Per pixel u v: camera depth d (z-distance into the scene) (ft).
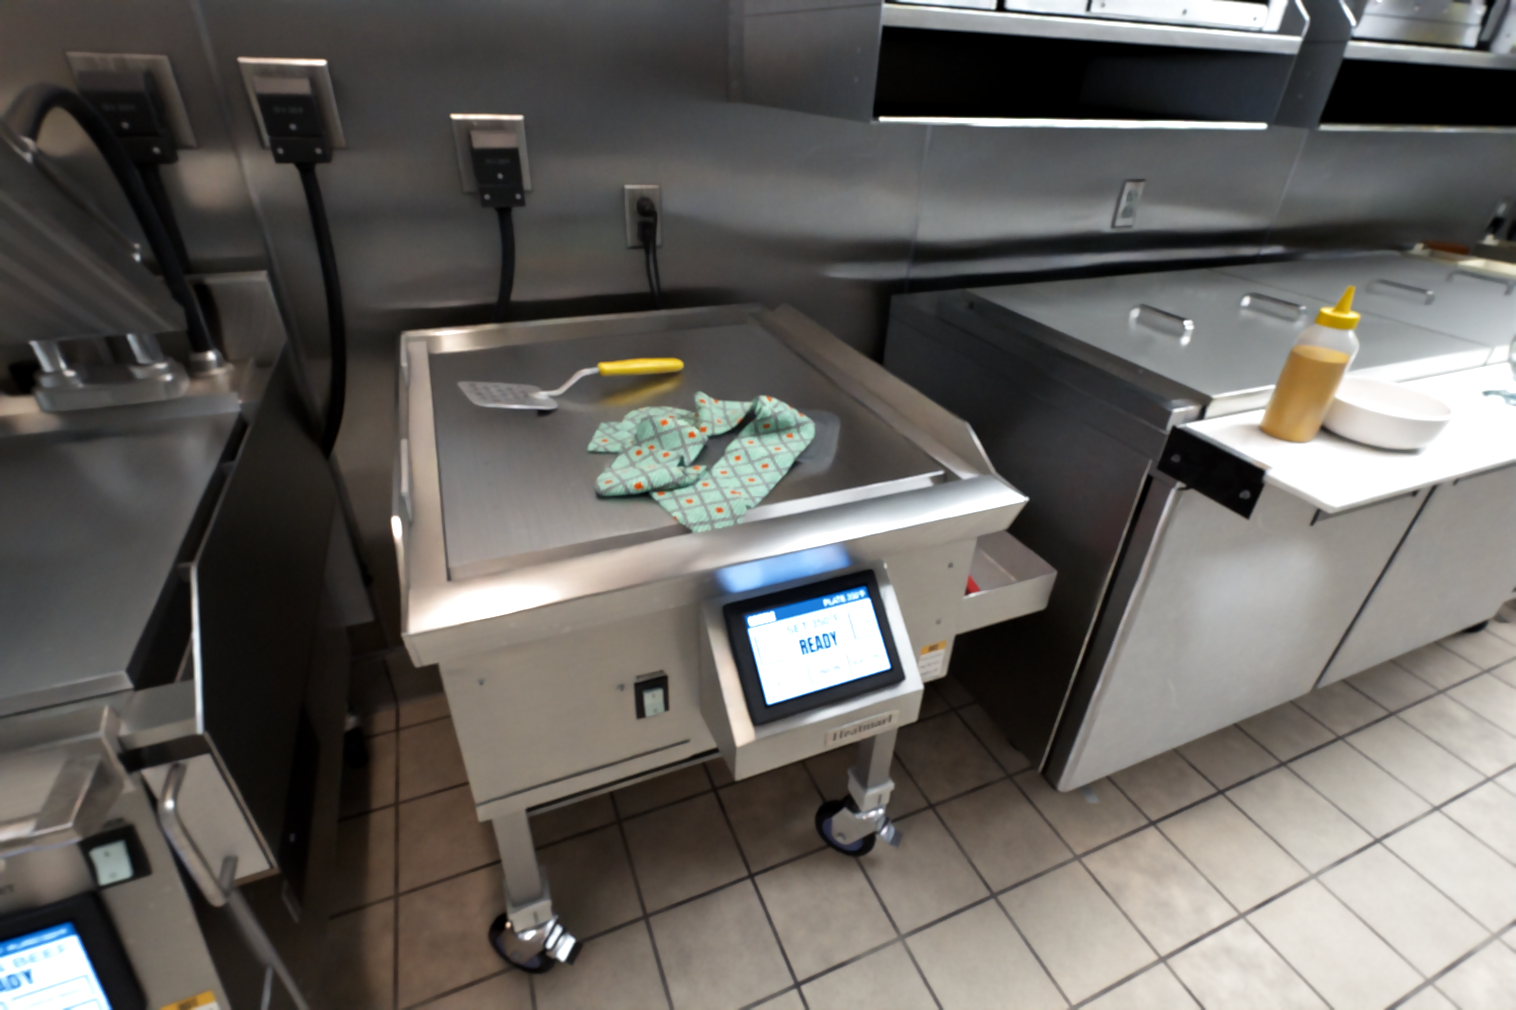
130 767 1.984
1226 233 6.692
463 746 2.523
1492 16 4.552
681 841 4.713
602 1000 3.902
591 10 3.935
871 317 5.613
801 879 4.524
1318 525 4.174
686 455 3.036
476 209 4.186
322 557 3.777
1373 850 4.848
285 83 3.415
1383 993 4.082
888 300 5.598
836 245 5.196
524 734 2.607
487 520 2.605
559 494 2.778
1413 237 7.848
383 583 5.100
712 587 2.445
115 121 3.227
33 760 1.842
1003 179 5.472
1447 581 5.454
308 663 3.167
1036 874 4.614
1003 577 4.297
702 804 4.953
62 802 1.774
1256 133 6.238
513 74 3.938
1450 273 5.696
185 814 2.149
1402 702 6.034
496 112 3.993
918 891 4.486
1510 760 5.550
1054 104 5.306
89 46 3.262
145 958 2.229
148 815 2.131
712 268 4.917
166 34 3.339
